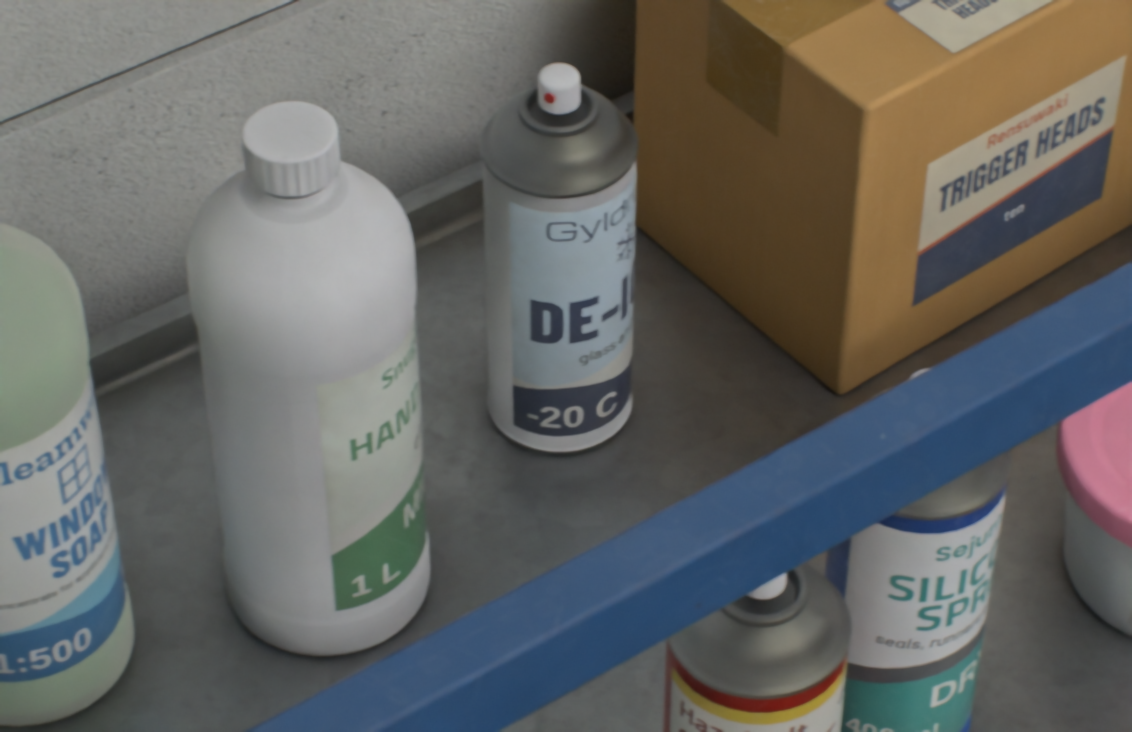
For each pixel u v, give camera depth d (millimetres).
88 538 1127
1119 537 1160
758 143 1267
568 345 1236
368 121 1364
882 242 1255
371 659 1202
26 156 1250
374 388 1105
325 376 1088
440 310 1349
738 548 802
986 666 1199
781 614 993
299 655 1204
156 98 1275
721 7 1242
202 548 1245
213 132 1308
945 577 1078
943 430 830
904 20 1230
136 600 1225
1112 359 864
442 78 1376
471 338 1336
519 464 1280
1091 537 1189
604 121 1184
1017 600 1225
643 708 1184
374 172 1387
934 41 1220
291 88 1321
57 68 1231
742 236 1313
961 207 1280
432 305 1352
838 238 1249
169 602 1224
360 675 762
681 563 790
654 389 1313
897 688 1122
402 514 1167
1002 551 1244
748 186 1290
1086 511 1170
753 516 802
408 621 1212
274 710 1183
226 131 1312
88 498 1117
